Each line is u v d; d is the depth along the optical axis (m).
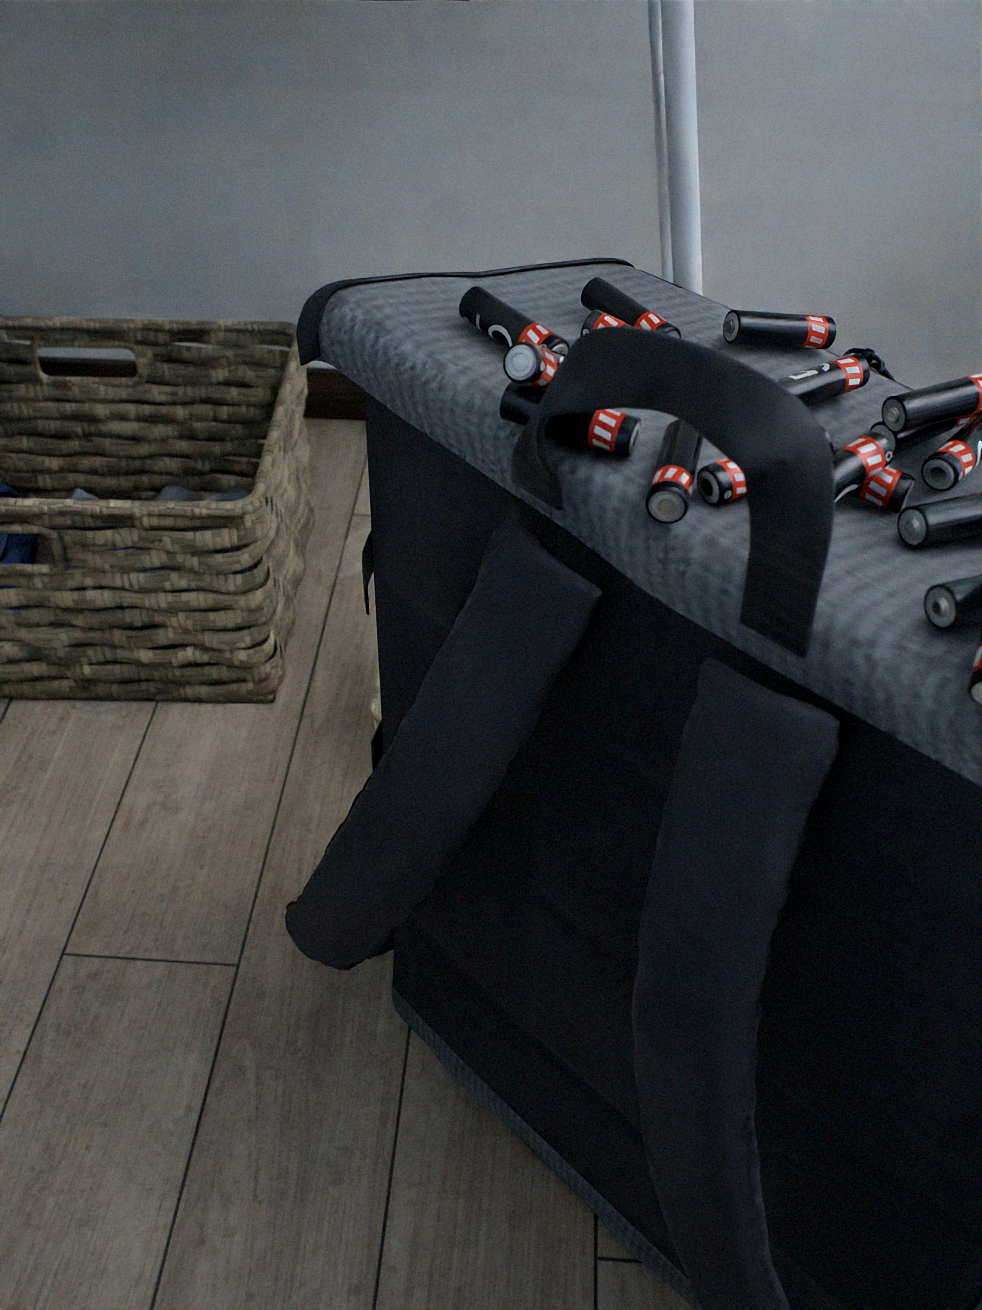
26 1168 0.784
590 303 0.542
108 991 0.879
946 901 0.410
